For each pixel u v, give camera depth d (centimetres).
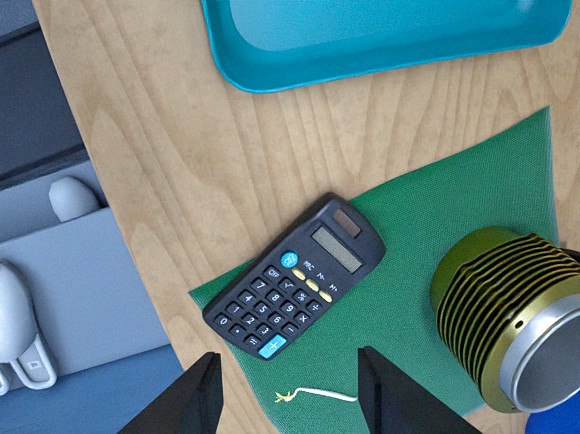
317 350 35.2
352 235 29.9
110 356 88.6
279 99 26.7
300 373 35.8
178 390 12.3
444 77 28.5
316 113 27.6
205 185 27.9
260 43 25.0
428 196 31.7
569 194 35.1
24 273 77.5
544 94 30.7
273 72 24.8
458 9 26.6
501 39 26.2
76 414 78.9
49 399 83.5
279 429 38.0
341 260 30.5
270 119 27.1
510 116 30.8
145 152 26.2
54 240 76.4
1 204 103.5
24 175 104.6
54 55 22.9
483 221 33.8
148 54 24.0
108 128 25.1
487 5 26.8
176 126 26.0
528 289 26.5
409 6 25.9
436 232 33.1
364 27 25.8
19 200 104.2
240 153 27.5
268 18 24.5
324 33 25.5
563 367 30.3
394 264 33.5
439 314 32.6
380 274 33.5
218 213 28.8
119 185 26.6
